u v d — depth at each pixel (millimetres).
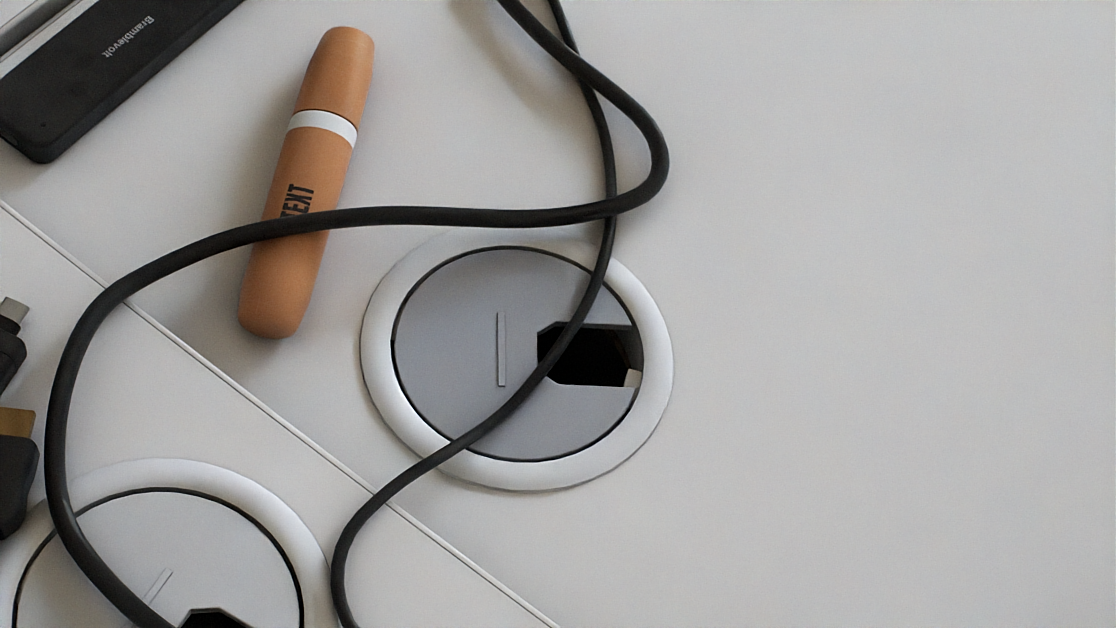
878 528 516
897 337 555
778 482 520
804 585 503
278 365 518
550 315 540
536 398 523
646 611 491
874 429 535
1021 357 558
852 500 520
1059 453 539
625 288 548
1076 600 512
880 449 531
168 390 490
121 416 484
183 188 548
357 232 548
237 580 461
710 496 514
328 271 539
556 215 549
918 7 638
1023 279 575
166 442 481
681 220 568
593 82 584
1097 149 612
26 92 546
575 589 492
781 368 542
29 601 449
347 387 517
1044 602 510
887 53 622
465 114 580
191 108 566
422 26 598
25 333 493
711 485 516
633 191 559
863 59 619
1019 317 566
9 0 573
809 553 509
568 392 526
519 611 469
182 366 495
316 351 523
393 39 593
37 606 449
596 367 648
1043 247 584
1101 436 545
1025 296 571
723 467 520
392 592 467
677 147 584
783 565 505
